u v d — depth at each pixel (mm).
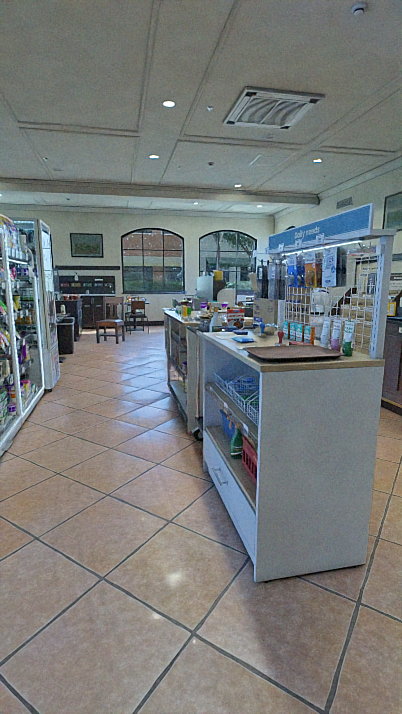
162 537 1795
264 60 3465
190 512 1991
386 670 1176
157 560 1645
